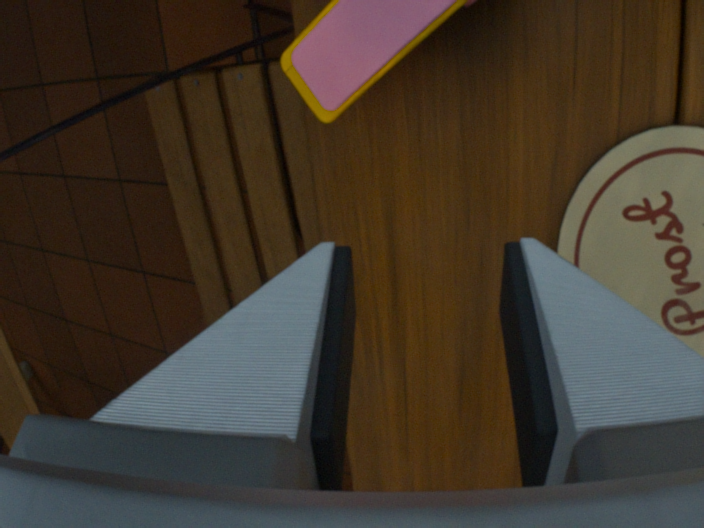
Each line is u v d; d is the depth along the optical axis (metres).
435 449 0.305
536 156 0.214
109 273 1.623
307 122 0.248
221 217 0.711
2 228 1.802
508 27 0.196
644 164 0.194
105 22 1.223
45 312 1.904
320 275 0.065
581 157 0.206
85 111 0.532
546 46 0.194
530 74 0.201
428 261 0.254
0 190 1.708
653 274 0.210
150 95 0.671
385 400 0.303
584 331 0.053
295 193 0.650
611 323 0.054
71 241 1.641
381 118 0.233
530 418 0.052
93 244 1.597
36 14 1.300
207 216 0.728
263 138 0.634
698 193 0.189
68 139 1.449
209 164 0.681
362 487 0.345
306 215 0.658
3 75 1.457
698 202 0.190
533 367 0.054
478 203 0.233
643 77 0.183
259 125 0.629
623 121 0.194
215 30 1.123
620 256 0.213
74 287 1.742
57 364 2.038
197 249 0.754
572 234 0.218
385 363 0.291
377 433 0.317
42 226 1.679
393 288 0.268
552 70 0.197
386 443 0.318
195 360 0.054
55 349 1.991
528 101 0.206
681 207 0.194
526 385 0.055
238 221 0.703
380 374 0.296
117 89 1.298
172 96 0.659
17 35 1.362
